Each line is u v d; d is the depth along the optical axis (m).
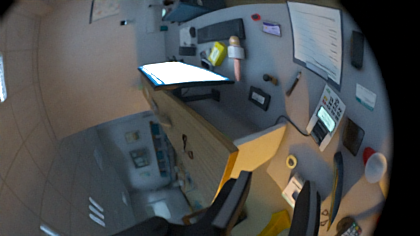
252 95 0.493
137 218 5.114
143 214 5.303
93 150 3.125
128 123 4.093
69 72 0.994
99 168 3.231
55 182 1.080
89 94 1.326
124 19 0.870
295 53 0.182
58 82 0.971
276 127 0.345
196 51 0.792
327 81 0.099
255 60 0.397
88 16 0.565
